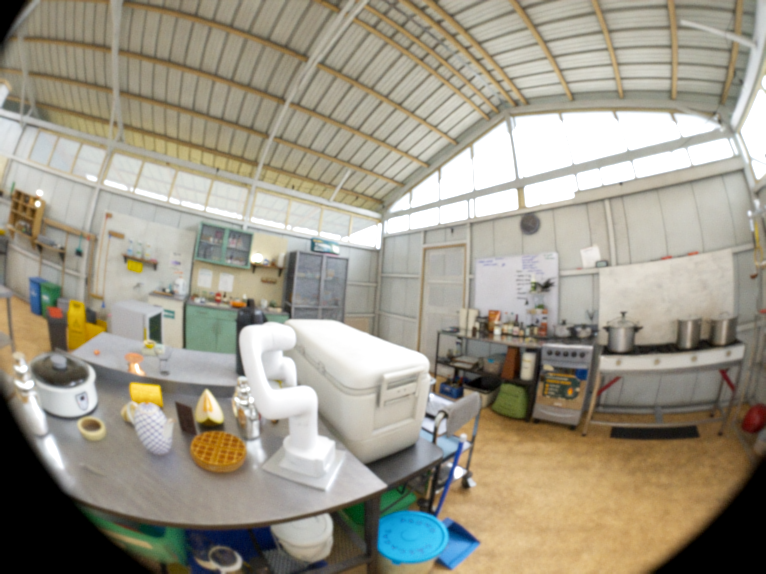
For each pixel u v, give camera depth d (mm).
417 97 3168
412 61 2647
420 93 3111
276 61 2297
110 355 470
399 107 3217
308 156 3858
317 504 286
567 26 1501
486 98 3254
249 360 476
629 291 1691
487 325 2847
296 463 399
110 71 1243
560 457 1018
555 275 2387
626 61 1470
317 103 3020
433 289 3857
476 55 2491
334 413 717
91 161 2045
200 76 2026
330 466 447
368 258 4929
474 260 3374
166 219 2563
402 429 767
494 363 2374
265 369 603
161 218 2506
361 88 2841
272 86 2578
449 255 3772
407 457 711
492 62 2455
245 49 2017
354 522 471
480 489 882
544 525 414
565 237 2443
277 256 3675
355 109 3223
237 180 3390
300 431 451
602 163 2158
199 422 422
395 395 759
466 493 861
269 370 606
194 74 1965
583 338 1799
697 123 1412
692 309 1080
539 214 2762
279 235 3812
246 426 488
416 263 4262
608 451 848
